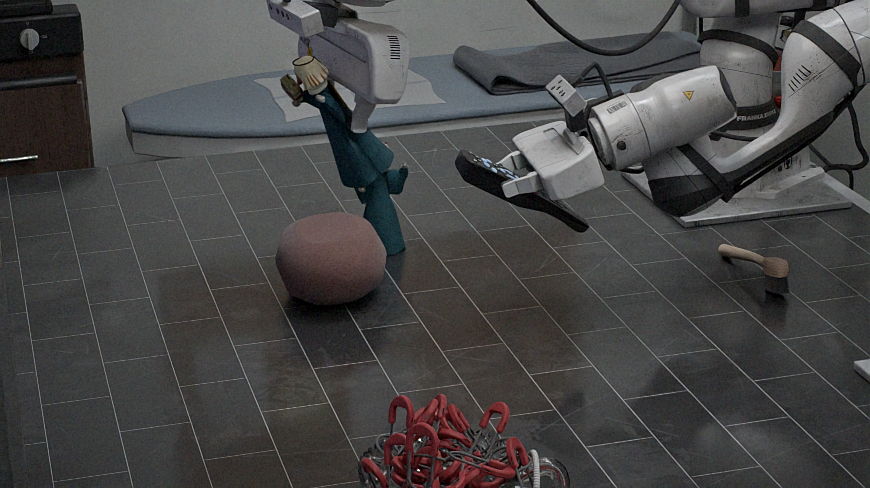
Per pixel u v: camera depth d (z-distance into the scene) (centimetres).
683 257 262.2
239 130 328.2
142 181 302.5
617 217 279.0
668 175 241.0
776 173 284.6
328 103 201.2
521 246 268.4
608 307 245.4
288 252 245.9
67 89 350.3
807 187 286.0
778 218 276.4
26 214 288.6
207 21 365.8
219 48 368.2
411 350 233.9
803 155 288.9
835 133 412.7
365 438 210.7
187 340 239.2
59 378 229.0
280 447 209.1
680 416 213.6
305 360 232.0
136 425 215.7
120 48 362.8
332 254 242.9
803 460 202.3
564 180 226.3
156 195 295.5
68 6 352.0
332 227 249.9
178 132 330.3
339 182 298.9
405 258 265.1
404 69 198.0
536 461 182.4
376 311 246.6
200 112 338.4
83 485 201.8
